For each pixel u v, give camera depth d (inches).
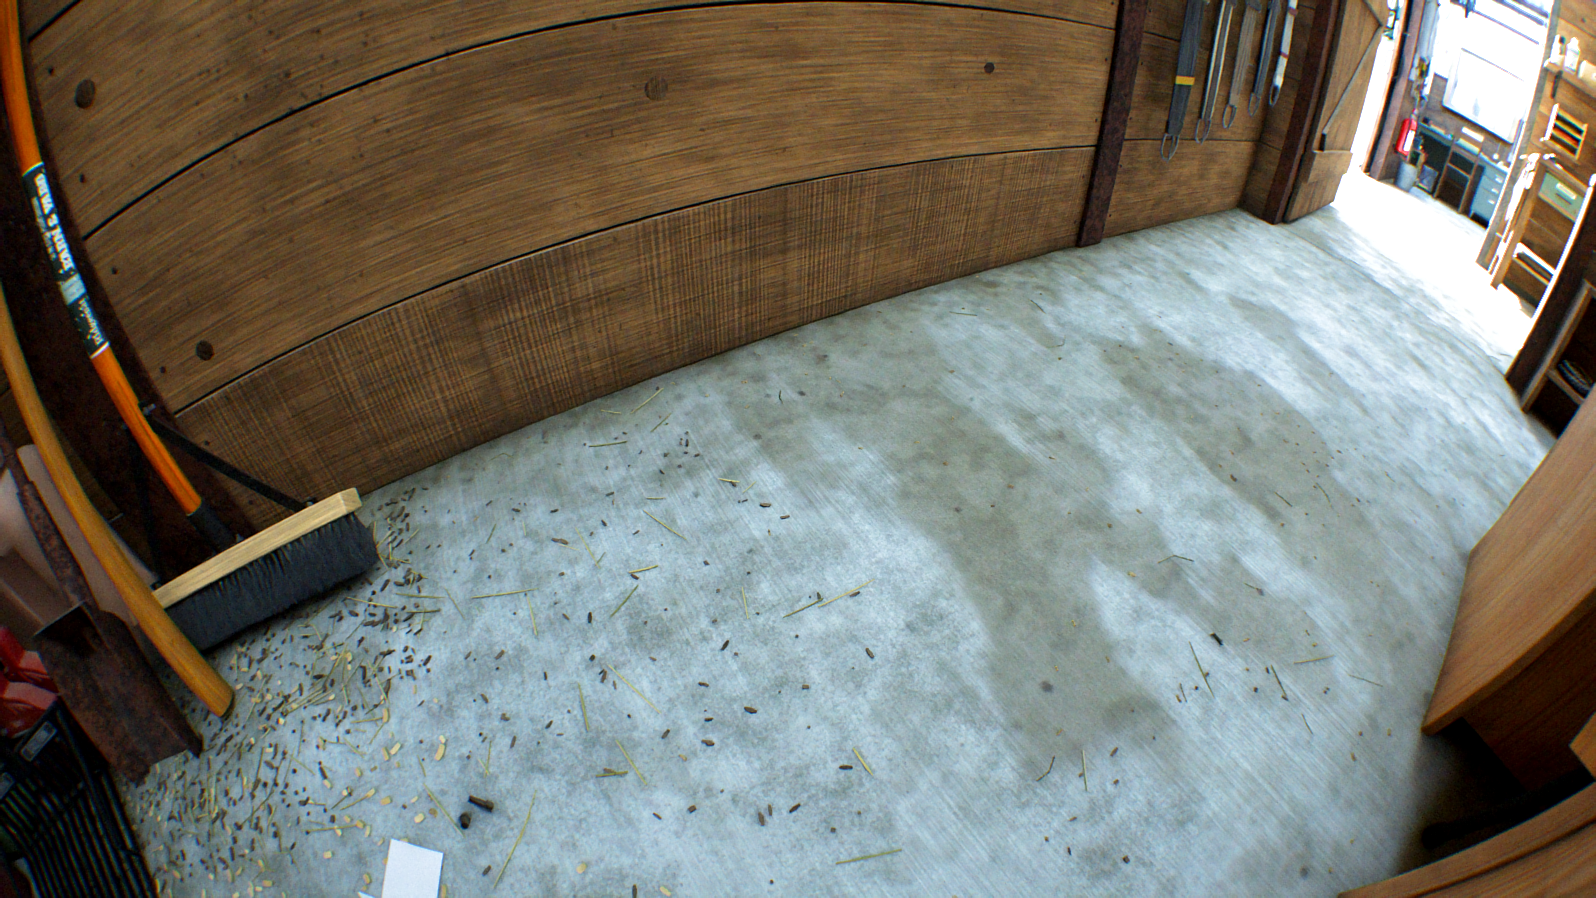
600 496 28.83
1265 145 63.04
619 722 20.12
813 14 26.91
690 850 16.64
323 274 20.47
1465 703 14.39
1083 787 18.18
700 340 36.63
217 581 18.95
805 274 38.15
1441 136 135.66
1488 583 18.79
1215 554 26.01
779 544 26.91
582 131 24.68
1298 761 17.40
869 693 21.51
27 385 7.31
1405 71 103.63
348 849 13.89
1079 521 27.91
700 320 35.72
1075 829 16.99
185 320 16.10
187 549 20.29
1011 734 20.04
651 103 25.74
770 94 28.89
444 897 13.60
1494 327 53.76
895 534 27.41
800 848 16.93
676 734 19.96
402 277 23.31
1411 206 113.10
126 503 16.36
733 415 33.63
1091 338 40.57
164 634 13.62
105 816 7.31
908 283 43.97
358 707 18.68
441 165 21.49
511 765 18.20
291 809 14.24
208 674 15.67
